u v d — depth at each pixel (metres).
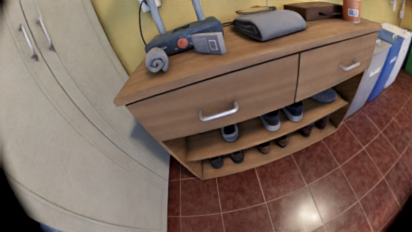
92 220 0.182
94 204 0.227
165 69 0.316
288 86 0.334
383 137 0.450
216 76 0.295
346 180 0.430
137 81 0.334
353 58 0.311
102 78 0.480
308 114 0.572
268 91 0.334
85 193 0.221
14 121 0.092
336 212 0.330
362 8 0.581
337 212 0.327
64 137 0.238
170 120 0.349
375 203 0.222
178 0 0.540
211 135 0.657
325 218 0.338
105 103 0.466
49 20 0.219
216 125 0.382
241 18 0.380
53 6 0.226
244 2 0.577
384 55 0.410
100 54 0.490
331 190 0.438
